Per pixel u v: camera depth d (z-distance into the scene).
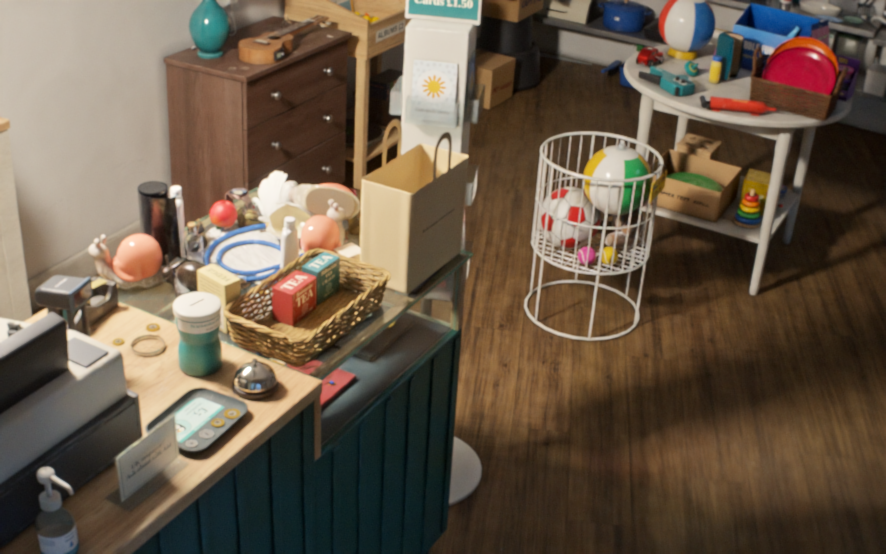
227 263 2.509
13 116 3.693
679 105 4.101
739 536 3.196
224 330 2.260
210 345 2.106
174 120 4.377
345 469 2.380
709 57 4.619
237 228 2.657
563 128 5.863
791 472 3.466
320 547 2.379
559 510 3.262
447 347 2.676
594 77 6.610
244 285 2.424
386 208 2.370
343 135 4.844
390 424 2.501
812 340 4.166
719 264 4.651
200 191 4.464
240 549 2.073
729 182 4.461
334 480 2.335
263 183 2.690
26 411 1.682
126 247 2.345
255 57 4.221
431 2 2.705
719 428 3.653
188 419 2.001
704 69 4.473
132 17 4.065
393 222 2.376
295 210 2.629
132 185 4.345
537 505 3.276
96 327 2.251
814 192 5.365
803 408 3.775
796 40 4.198
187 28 4.358
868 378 3.958
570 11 6.452
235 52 4.343
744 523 3.247
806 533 3.217
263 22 4.704
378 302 2.367
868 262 4.755
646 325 4.193
